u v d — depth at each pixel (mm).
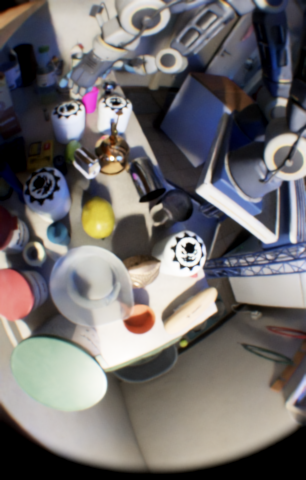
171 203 440
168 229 424
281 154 253
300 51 117
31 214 342
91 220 324
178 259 322
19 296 195
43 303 291
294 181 500
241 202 399
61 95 476
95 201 341
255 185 341
